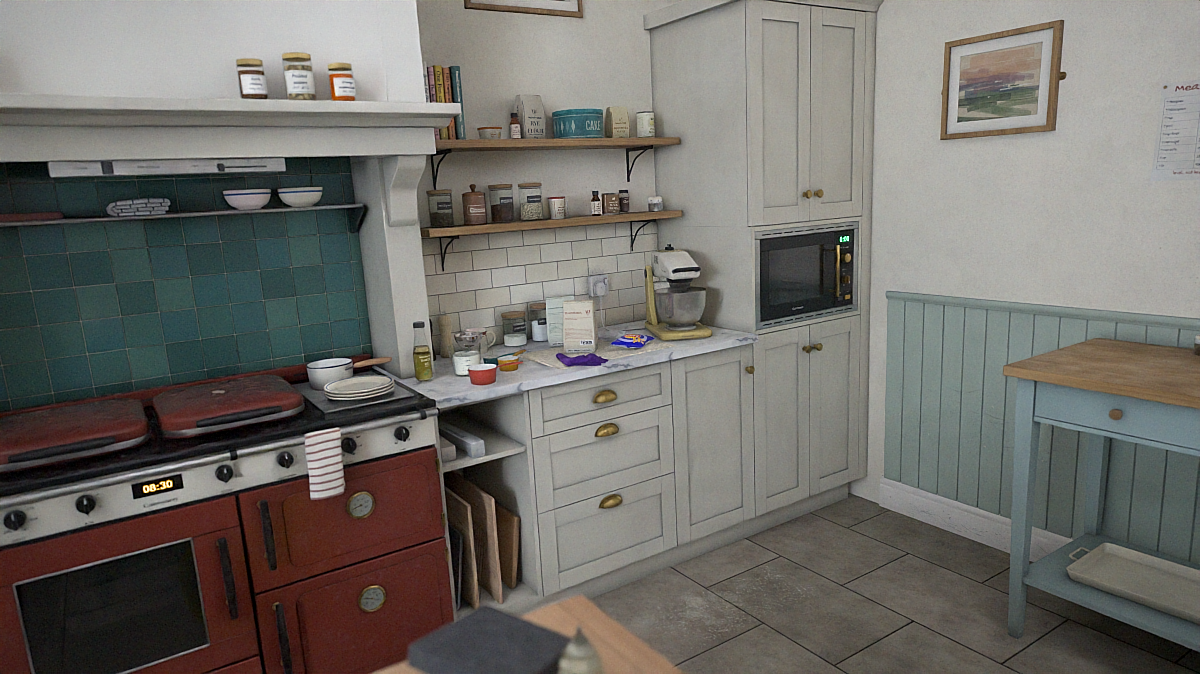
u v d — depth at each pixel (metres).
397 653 2.338
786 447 3.273
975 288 3.020
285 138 2.122
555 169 3.139
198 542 1.987
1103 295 2.643
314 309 2.680
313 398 2.371
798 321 3.200
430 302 2.912
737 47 2.886
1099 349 2.488
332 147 2.193
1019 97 2.759
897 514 3.453
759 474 3.191
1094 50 2.552
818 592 2.840
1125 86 2.495
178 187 2.403
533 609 2.741
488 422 2.789
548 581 2.672
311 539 2.143
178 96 1.985
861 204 3.308
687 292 3.138
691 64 3.110
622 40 3.229
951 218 3.058
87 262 2.302
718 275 3.171
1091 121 2.591
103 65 1.891
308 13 2.127
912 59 3.093
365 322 2.785
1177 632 2.134
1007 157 2.839
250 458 2.042
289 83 2.041
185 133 1.990
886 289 3.360
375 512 2.236
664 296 2.976
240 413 2.056
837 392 3.409
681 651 2.526
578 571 2.739
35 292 2.243
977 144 2.925
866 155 3.282
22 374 2.254
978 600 2.736
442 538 2.374
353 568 2.227
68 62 1.853
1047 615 2.625
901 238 3.259
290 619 2.147
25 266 2.223
